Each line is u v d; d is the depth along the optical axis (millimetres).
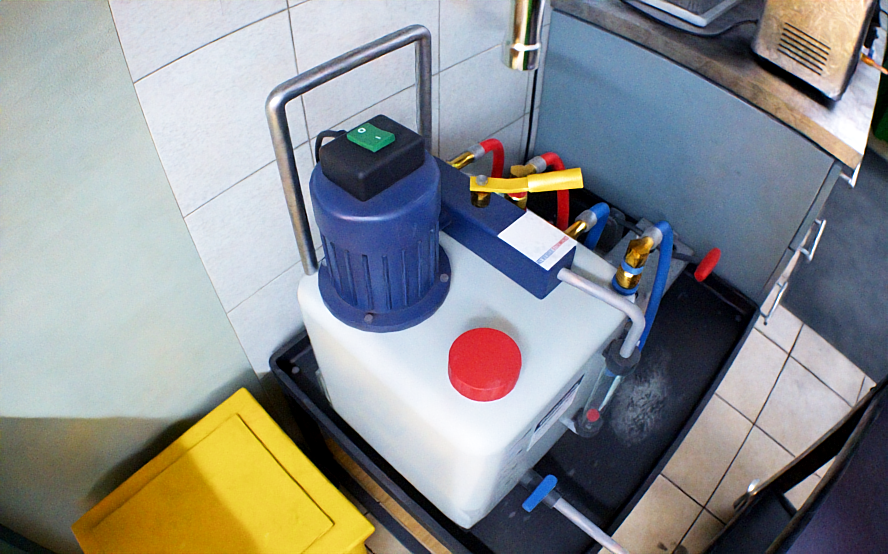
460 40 819
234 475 766
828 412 1309
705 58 758
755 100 734
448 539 713
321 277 601
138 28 445
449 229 638
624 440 830
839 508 521
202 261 706
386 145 463
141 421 783
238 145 641
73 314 584
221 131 608
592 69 951
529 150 1202
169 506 730
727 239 946
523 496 781
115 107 486
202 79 544
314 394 886
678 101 856
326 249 536
